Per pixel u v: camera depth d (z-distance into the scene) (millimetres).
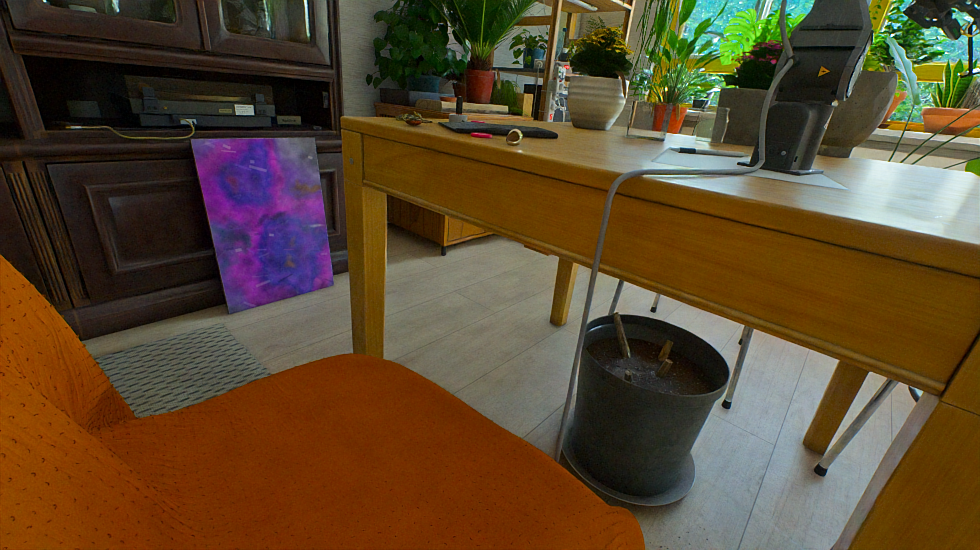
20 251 1135
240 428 424
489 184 558
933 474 317
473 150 555
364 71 2198
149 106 1312
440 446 431
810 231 332
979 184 639
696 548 846
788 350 1608
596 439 932
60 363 297
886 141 2360
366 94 2248
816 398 1343
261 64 1474
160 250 1371
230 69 1422
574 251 493
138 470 336
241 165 1420
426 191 650
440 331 1513
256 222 1492
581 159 493
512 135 568
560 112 2541
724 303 394
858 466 1089
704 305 404
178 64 1317
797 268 349
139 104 1300
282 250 1580
